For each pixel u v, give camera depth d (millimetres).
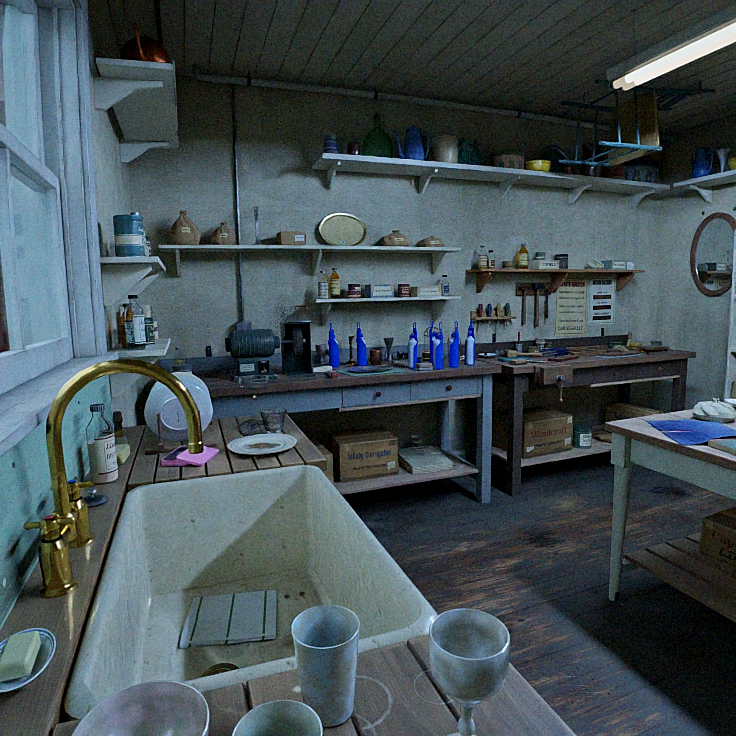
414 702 513
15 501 729
